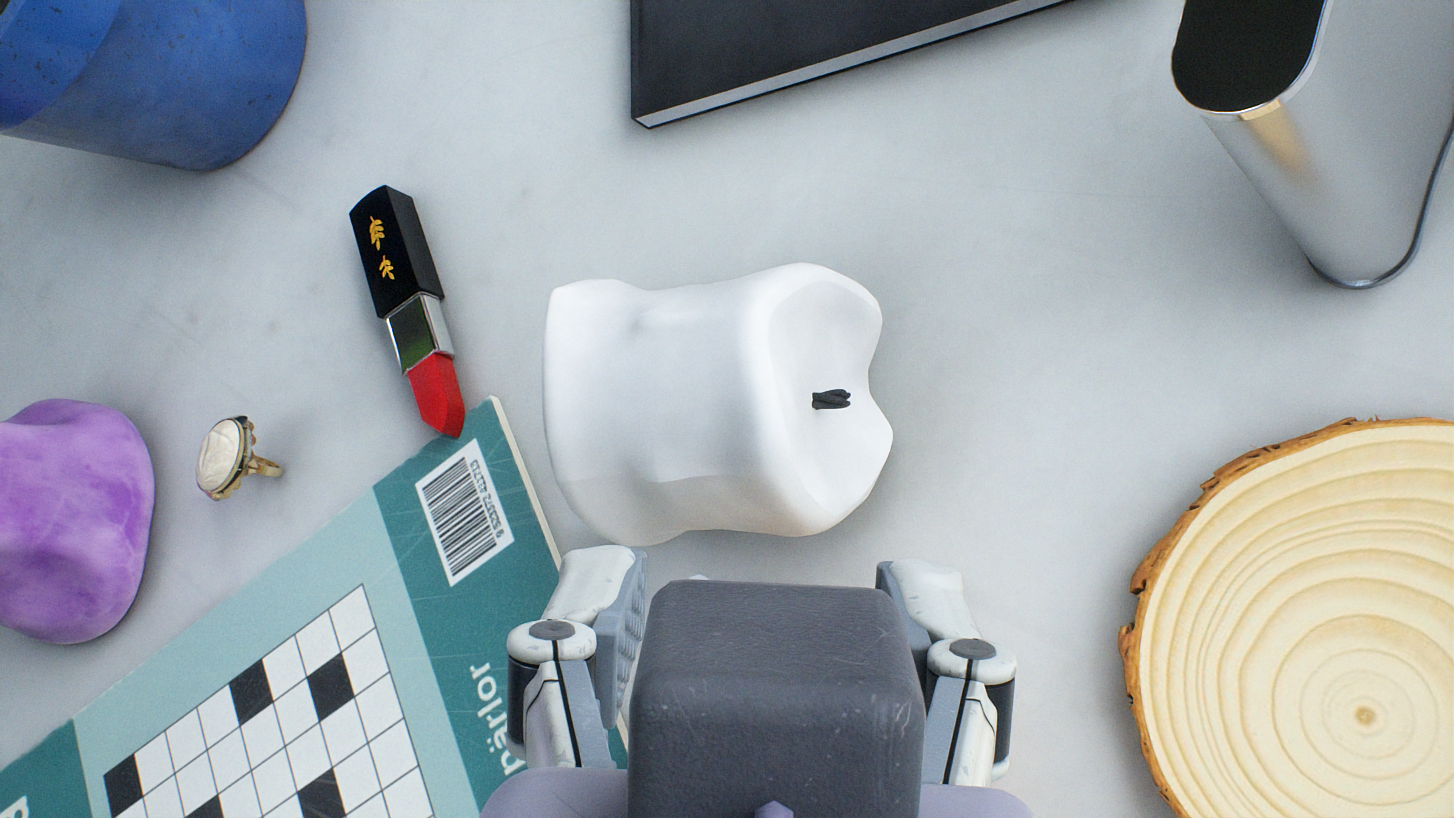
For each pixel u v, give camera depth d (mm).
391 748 480
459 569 480
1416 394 343
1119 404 378
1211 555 349
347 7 568
